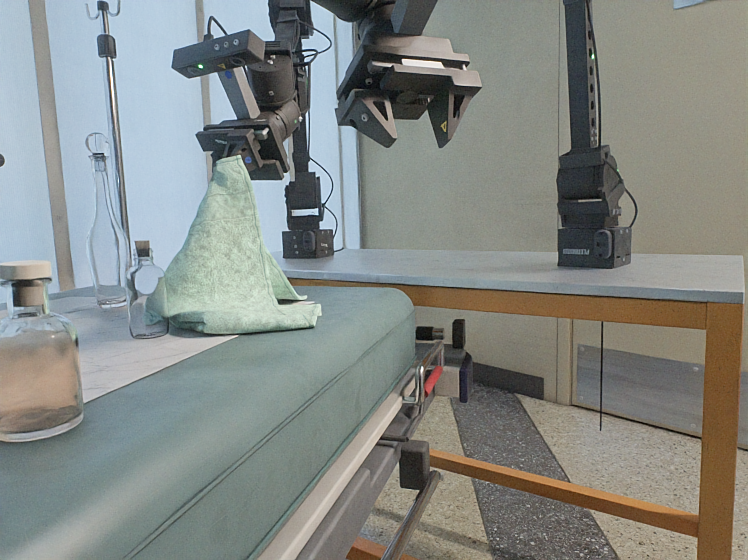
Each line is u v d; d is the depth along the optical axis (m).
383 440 0.685
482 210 2.503
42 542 0.233
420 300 0.908
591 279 0.792
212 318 0.555
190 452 0.324
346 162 2.902
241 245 0.654
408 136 2.794
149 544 0.275
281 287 0.688
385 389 0.687
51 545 0.235
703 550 0.712
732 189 1.781
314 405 0.473
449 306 0.879
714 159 1.809
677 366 1.965
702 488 0.704
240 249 0.653
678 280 0.753
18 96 1.094
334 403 0.520
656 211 1.961
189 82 1.619
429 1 0.441
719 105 1.782
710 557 0.708
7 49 1.072
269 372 0.447
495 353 2.537
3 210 1.065
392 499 1.613
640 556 1.317
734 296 0.658
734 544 1.349
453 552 1.357
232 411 0.377
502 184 2.409
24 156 1.107
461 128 2.541
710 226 1.839
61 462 0.287
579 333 2.233
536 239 2.314
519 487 1.308
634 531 1.416
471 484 1.682
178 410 0.358
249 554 0.371
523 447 1.923
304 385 0.467
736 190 1.773
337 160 2.773
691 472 1.708
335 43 2.735
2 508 0.243
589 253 0.924
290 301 0.758
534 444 1.943
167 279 0.621
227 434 0.357
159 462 0.304
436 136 0.496
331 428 0.512
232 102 0.689
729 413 0.676
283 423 0.415
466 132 2.522
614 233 0.894
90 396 0.387
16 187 1.091
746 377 1.808
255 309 0.636
